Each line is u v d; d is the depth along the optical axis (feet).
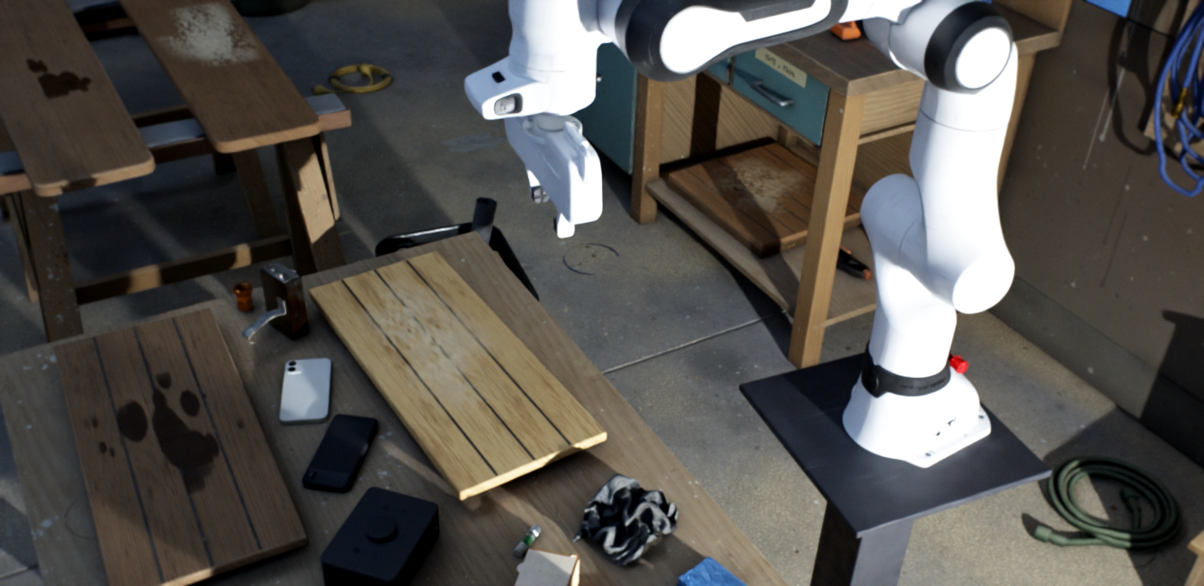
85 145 7.799
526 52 3.732
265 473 5.215
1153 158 8.851
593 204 3.849
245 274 10.903
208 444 5.351
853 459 5.552
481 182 12.495
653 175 11.634
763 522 8.569
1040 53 9.514
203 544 4.860
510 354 5.992
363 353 5.949
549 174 3.950
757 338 10.413
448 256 6.938
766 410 5.820
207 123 8.128
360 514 4.940
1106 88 9.050
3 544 8.100
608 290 10.933
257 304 6.465
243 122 8.163
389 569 4.700
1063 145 9.560
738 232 10.765
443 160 12.858
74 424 5.426
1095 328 9.778
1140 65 8.734
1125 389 9.673
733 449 9.204
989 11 4.149
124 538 4.869
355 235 11.533
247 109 8.328
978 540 8.510
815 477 5.441
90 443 5.327
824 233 9.222
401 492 5.325
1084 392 9.974
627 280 11.082
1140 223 9.109
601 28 3.812
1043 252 10.053
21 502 8.429
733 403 9.664
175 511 5.005
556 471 5.479
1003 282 4.822
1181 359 9.113
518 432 5.507
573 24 3.659
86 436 5.364
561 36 3.675
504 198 12.239
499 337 6.106
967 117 4.594
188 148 8.188
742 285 11.093
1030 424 9.600
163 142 8.083
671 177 11.488
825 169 8.986
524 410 5.638
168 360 5.838
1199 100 8.179
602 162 12.970
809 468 5.489
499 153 13.043
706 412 9.556
